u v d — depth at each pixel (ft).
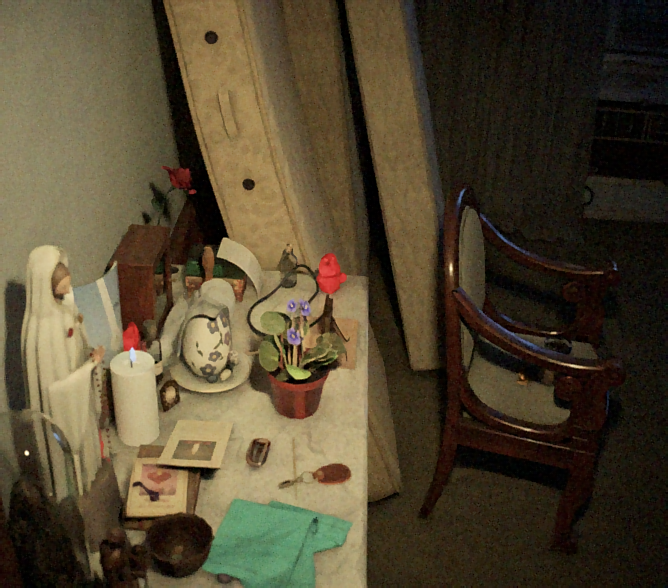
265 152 6.367
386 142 8.911
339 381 5.472
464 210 7.669
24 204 4.124
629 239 13.858
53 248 3.553
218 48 6.020
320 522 4.328
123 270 5.391
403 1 8.353
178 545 4.079
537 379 7.840
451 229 7.108
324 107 9.457
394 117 8.798
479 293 7.872
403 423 9.292
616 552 7.659
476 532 7.853
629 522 8.026
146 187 6.724
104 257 5.627
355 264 10.235
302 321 5.108
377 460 7.678
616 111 13.451
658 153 13.722
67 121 4.706
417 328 9.797
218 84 6.126
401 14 8.364
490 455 8.879
